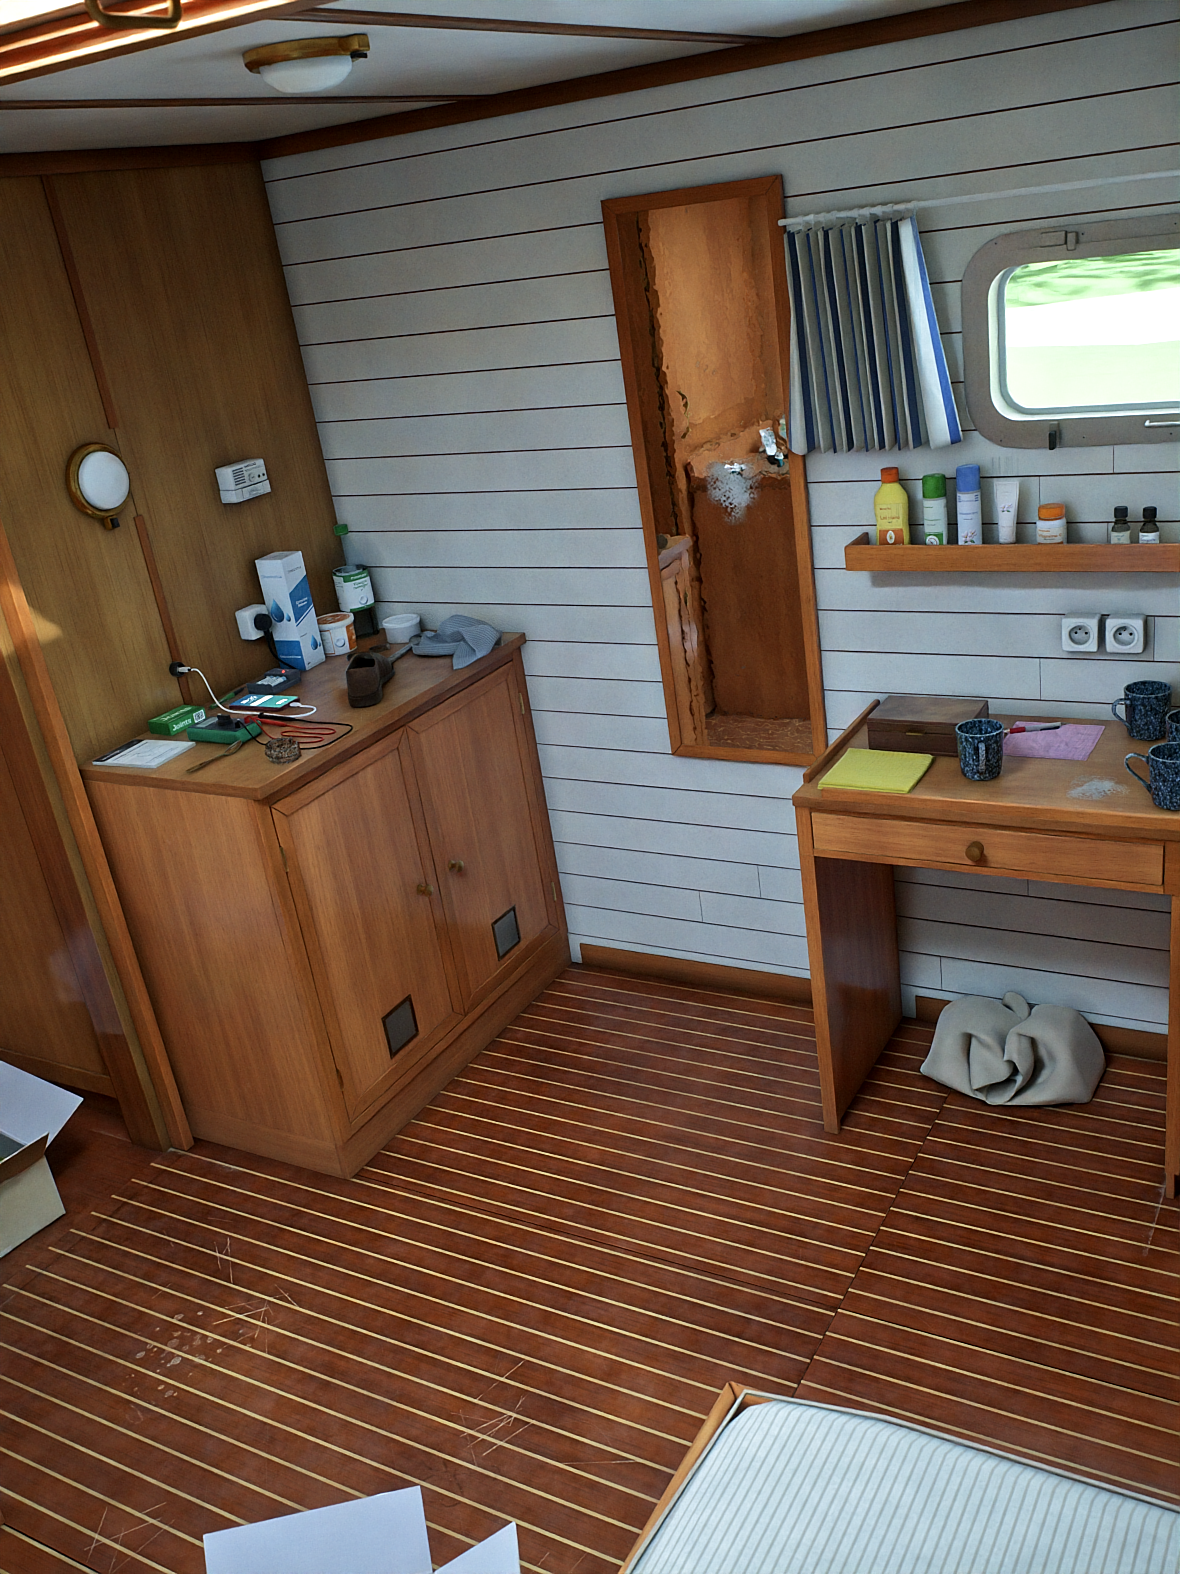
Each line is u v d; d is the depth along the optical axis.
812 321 2.543
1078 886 2.848
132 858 2.813
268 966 2.743
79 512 2.753
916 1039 3.100
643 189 2.696
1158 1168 2.612
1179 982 2.334
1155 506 2.479
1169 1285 2.344
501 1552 1.806
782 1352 2.322
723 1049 3.165
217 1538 1.852
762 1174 2.747
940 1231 2.535
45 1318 2.637
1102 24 2.223
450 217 2.920
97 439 2.776
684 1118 2.947
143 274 2.841
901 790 2.474
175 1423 2.355
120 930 2.868
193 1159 3.044
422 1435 2.262
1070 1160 2.665
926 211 2.464
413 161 2.909
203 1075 3.007
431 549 3.299
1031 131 2.333
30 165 2.591
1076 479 2.525
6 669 2.645
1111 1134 2.718
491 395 3.048
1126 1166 2.628
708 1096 3.008
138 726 2.923
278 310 3.177
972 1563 1.284
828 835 2.551
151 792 2.698
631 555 3.041
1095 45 2.239
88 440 2.758
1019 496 2.587
